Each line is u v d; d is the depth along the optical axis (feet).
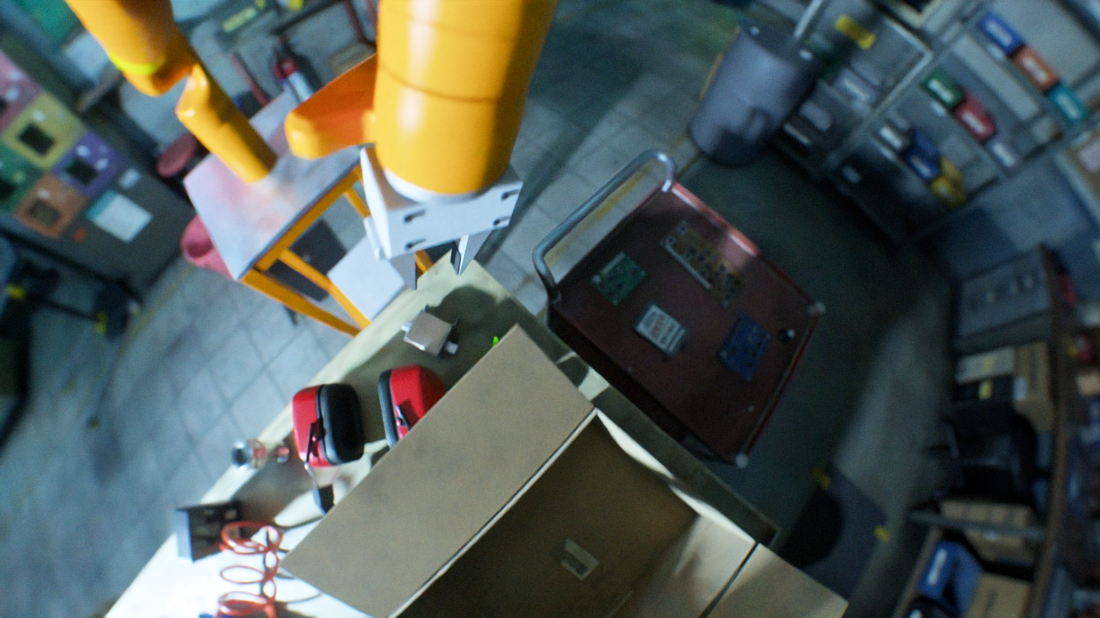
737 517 1.159
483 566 1.024
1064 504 1.483
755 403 1.836
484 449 0.764
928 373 4.667
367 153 0.534
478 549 1.049
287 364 3.942
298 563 0.540
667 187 2.336
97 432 2.864
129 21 0.402
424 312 1.301
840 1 4.146
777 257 5.283
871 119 4.285
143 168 3.130
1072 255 2.929
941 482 3.828
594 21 7.841
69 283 3.707
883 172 5.764
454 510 0.725
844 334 4.832
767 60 3.914
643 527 1.124
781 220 5.617
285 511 1.004
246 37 3.161
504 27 0.307
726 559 0.801
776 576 0.688
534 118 6.018
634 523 1.129
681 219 2.296
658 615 0.800
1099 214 2.221
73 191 2.192
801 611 0.596
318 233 4.752
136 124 3.008
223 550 0.792
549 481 1.174
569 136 5.891
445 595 0.911
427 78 0.340
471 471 0.748
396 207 0.504
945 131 4.155
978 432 4.050
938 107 3.321
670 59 7.354
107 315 3.282
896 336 4.914
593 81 6.640
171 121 3.525
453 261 0.939
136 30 0.455
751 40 3.894
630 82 6.748
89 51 1.811
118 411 3.113
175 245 4.242
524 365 0.813
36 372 2.815
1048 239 3.281
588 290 2.032
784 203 5.795
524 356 0.813
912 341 4.906
